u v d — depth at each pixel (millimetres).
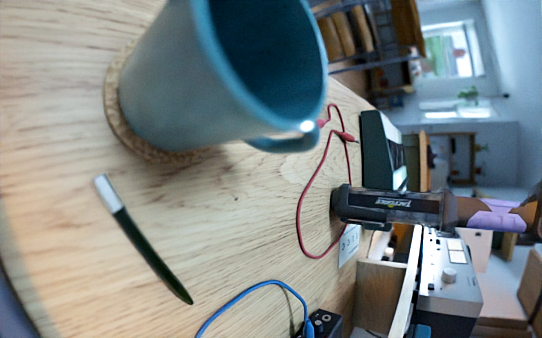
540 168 1396
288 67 114
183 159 138
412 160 908
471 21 2305
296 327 275
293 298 265
